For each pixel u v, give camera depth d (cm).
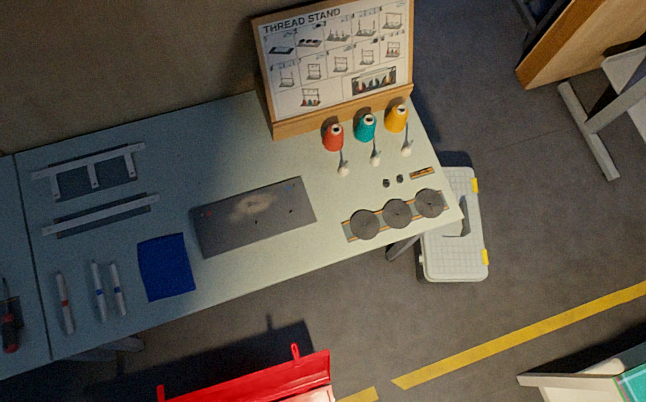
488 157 259.9
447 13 286.5
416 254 235.8
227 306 226.4
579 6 221.2
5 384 209.9
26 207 154.1
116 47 131.5
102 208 155.7
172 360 217.7
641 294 243.0
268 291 229.8
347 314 229.3
